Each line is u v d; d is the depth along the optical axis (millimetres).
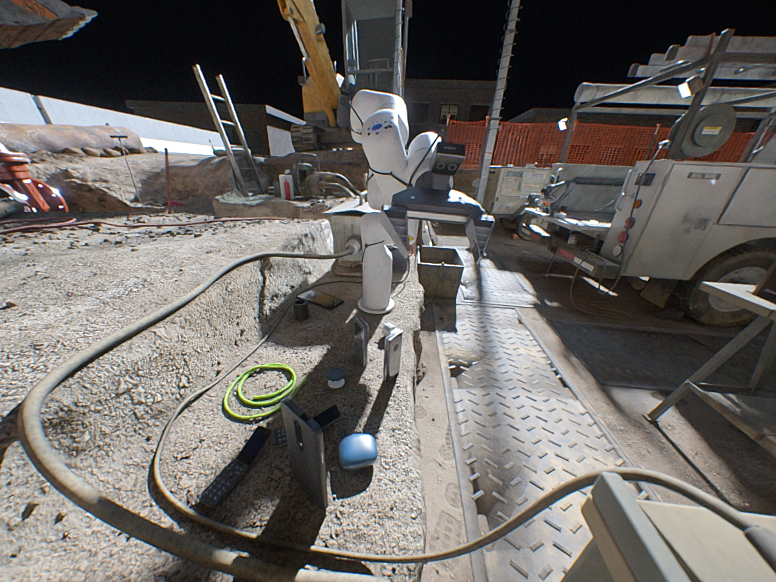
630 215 2392
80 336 470
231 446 453
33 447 308
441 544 1026
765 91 3033
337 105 4730
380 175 536
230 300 680
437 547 1017
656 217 2277
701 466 1354
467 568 967
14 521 305
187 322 559
